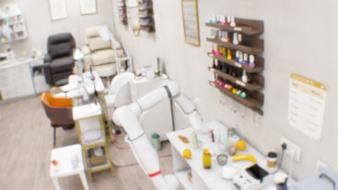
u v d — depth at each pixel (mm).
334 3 987
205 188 1633
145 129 3497
